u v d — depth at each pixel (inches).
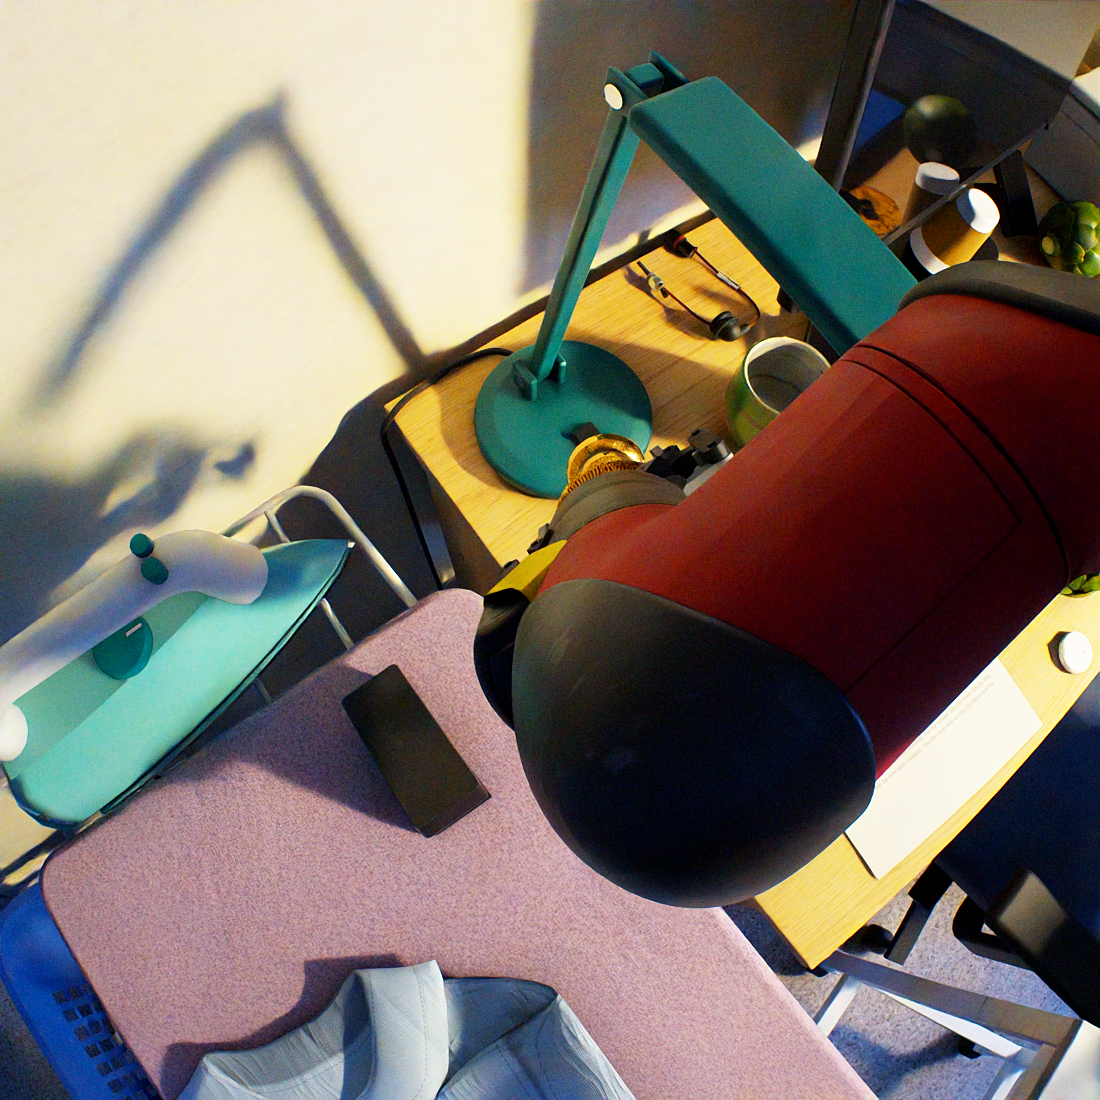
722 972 17.00
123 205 15.54
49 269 15.39
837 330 11.57
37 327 16.39
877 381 6.83
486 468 27.49
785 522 6.73
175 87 13.96
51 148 13.01
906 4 14.58
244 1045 15.91
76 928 16.63
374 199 20.88
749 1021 16.54
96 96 12.80
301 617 20.35
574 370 27.99
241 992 16.42
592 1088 14.75
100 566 25.64
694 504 7.65
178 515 26.66
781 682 6.29
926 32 16.15
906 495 6.32
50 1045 34.36
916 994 31.79
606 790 6.52
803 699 6.27
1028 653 25.51
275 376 24.42
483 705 19.23
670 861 6.46
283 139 17.13
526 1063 15.44
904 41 15.86
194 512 27.23
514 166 23.31
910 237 30.21
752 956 17.21
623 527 9.53
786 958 47.53
